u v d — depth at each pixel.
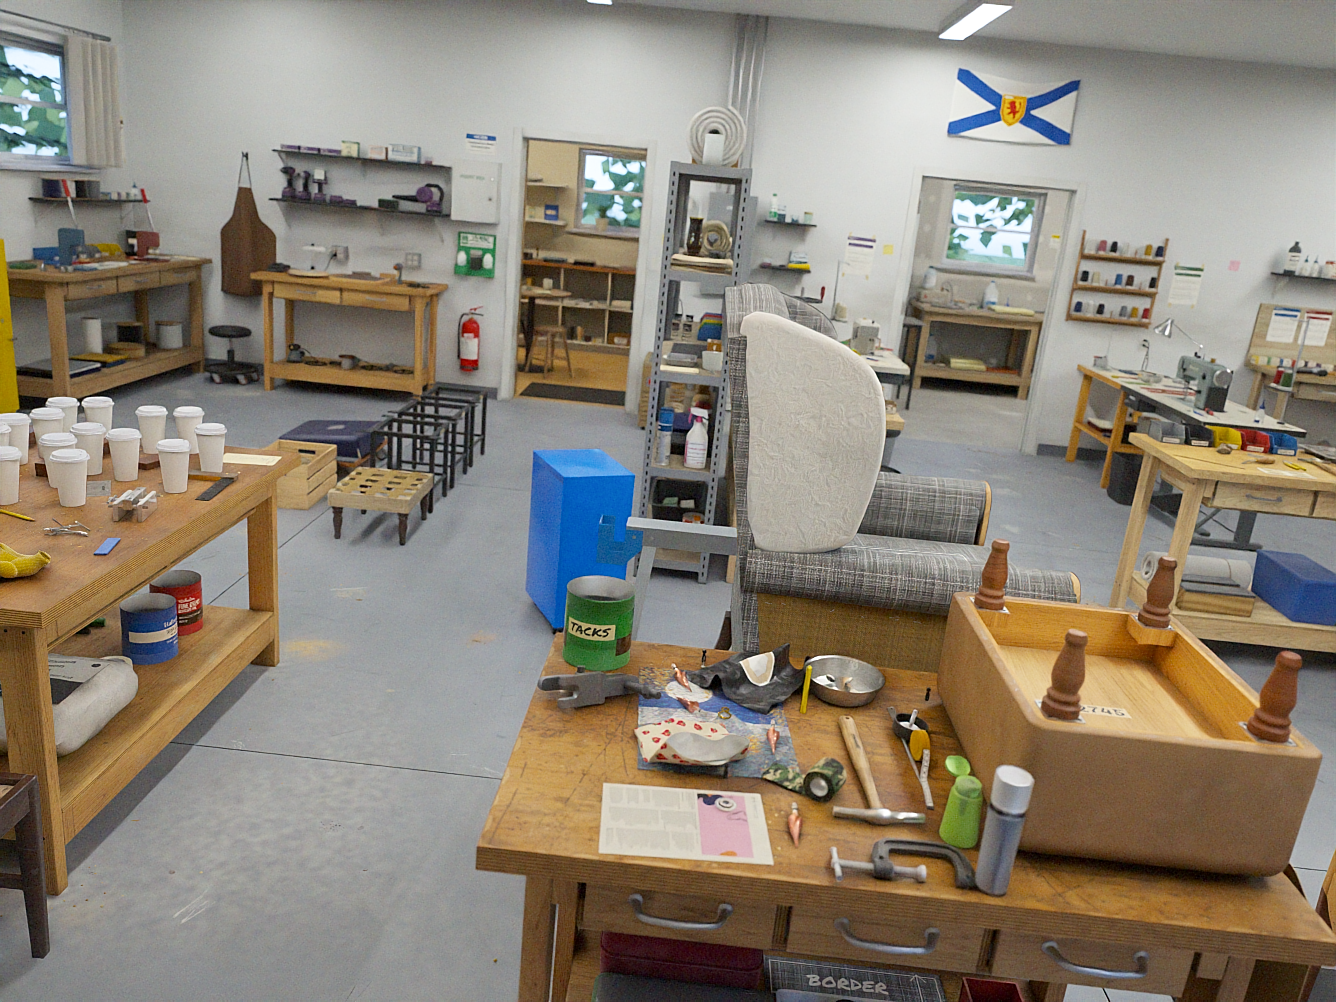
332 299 7.489
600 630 1.858
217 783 2.882
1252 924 1.354
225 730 3.149
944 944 1.433
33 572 2.267
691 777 1.568
